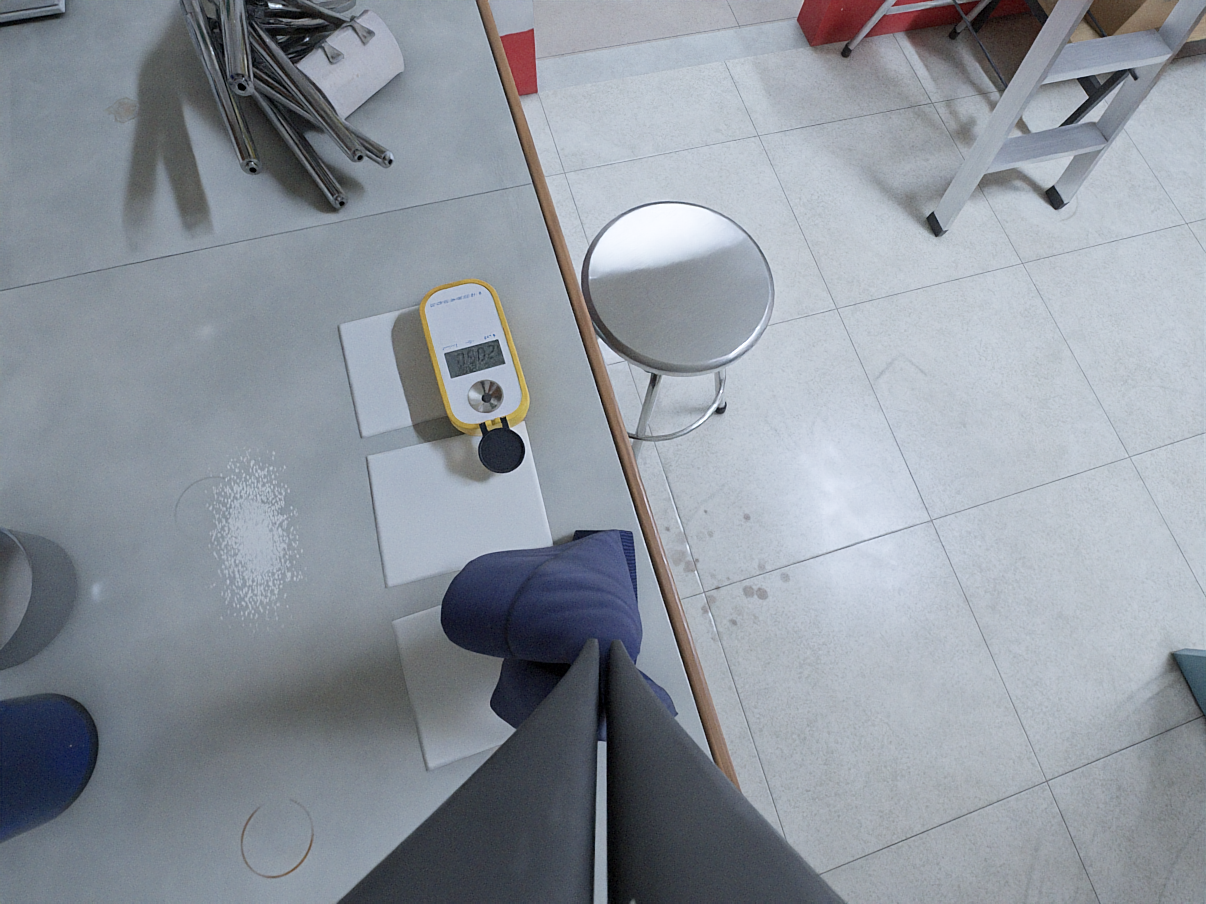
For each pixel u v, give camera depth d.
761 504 1.246
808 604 1.192
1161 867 1.092
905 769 1.113
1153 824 1.114
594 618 0.142
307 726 0.307
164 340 0.363
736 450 1.278
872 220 1.483
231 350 0.364
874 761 1.114
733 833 0.064
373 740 0.307
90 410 0.347
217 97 0.353
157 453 0.343
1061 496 1.299
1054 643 1.202
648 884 0.056
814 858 1.059
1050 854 1.087
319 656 0.317
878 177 1.525
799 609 1.187
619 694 0.101
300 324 0.372
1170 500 1.314
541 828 0.063
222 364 0.361
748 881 0.056
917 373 1.364
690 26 1.637
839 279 1.425
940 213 1.449
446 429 0.359
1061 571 1.248
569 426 0.365
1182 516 1.305
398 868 0.056
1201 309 1.475
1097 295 1.465
